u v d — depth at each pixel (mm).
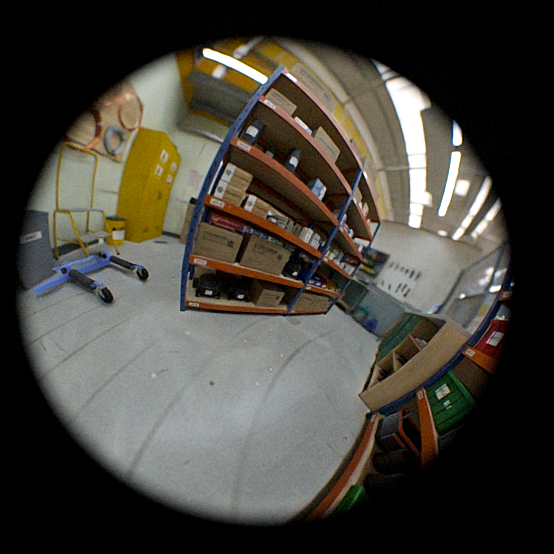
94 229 536
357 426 287
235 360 578
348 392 535
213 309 890
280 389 493
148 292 664
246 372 533
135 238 1121
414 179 2061
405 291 1511
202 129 1071
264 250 756
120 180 608
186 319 671
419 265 1283
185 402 275
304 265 1592
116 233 781
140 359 311
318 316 1618
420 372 245
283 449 202
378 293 2071
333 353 934
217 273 1109
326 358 843
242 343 716
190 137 1096
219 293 909
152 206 1205
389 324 1692
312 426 311
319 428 300
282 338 915
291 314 1359
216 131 1193
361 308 2160
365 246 2373
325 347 988
